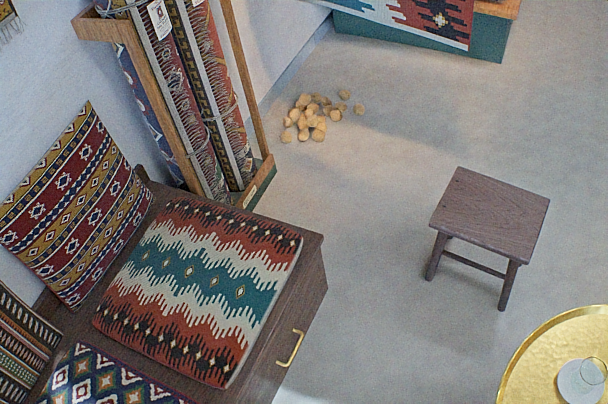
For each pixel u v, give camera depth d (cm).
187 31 124.3
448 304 148.1
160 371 111.2
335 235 168.2
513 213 126.7
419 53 223.4
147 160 149.6
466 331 142.1
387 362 139.8
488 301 146.8
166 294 113.9
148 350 108.3
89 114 116.0
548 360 93.4
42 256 107.7
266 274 115.5
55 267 111.2
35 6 94.8
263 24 187.9
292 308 123.3
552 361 93.1
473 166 179.0
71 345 117.5
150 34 109.3
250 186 172.6
